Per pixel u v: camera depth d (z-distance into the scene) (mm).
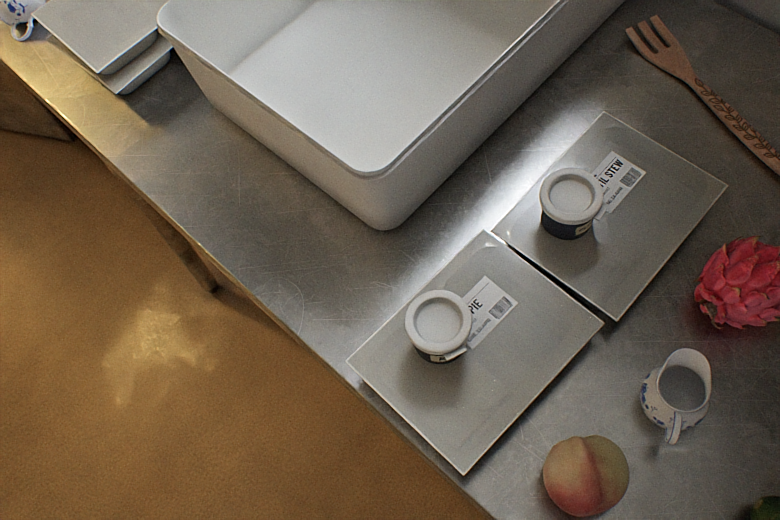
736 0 1040
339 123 1005
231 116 1004
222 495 1817
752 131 919
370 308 875
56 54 1127
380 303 877
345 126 1001
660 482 751
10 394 2000
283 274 908
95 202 2272
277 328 2013
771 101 955
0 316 2118
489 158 957
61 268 2173
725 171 913
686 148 934
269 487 1815
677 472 754
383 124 997
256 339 2004
